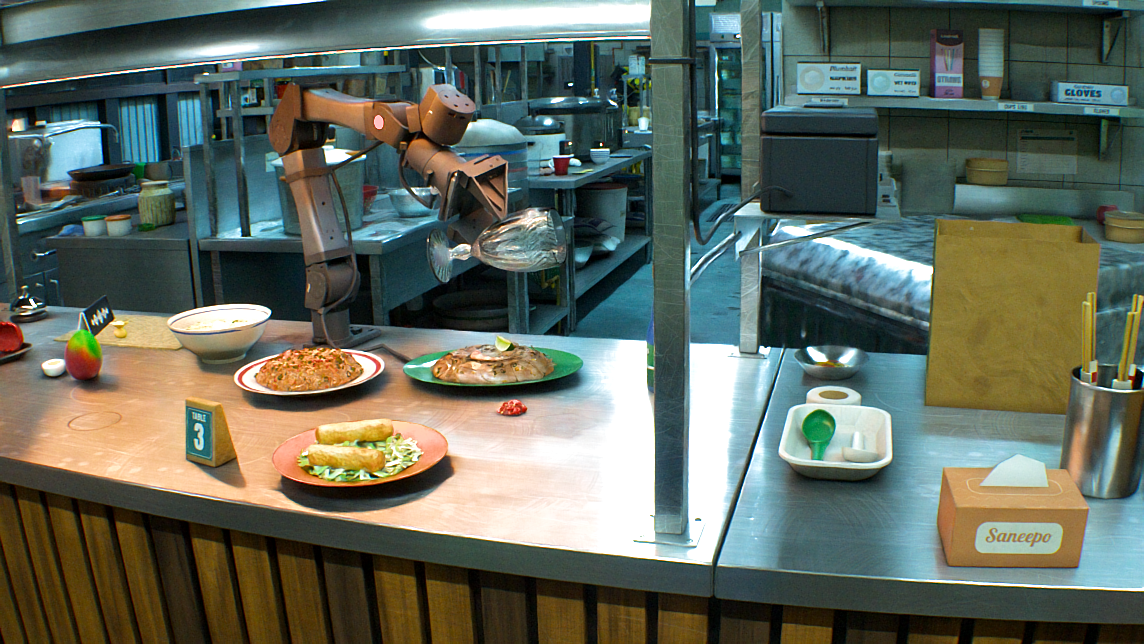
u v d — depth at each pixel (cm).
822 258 215.2
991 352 126.0
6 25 188.7
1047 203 305.5
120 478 111.5
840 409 123.1
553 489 108.6
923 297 183.1
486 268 581.6
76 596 122.0
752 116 147.5
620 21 114.2
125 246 331.1
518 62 635.2
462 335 173.0
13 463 116.7
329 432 116.8
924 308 180.9
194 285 327.9
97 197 536.9
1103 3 260.5
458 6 120.5
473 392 142.3
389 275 313.7
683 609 95.0
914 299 184.6
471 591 102.2
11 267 199.8
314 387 139.9
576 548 94.8
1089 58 292.7
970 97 306.4
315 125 161.5
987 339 125.7
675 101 86.0
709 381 144.4
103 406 137.6
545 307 503.3
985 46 285.0
